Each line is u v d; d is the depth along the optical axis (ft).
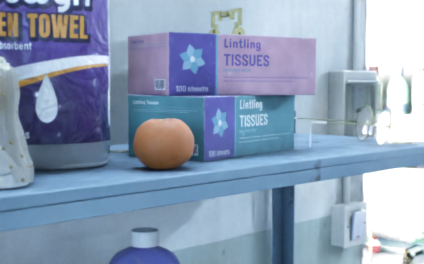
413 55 11.957
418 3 11.893
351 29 5.176
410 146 3.608
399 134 12.187
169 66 2.930
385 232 12.441
